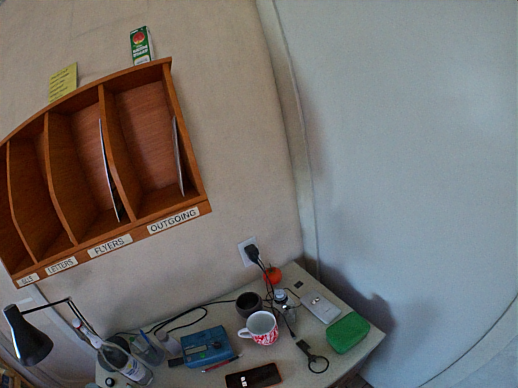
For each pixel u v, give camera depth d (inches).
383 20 8.89
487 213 7.23
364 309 23.16
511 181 5.00
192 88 19.28
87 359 21.54
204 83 19.69
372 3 8.59
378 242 18.36
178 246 23.16
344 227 22.77
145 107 17.30
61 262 10.17
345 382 21.03
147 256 21.53
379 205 17.01
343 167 19.79
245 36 19.86
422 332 13.75
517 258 4.43
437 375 10.07
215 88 20.41
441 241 11.46
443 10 4.44
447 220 10.68
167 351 19.02
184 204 14.55
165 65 13.12
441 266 11.64
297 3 14.33
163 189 19.48
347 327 16.85
